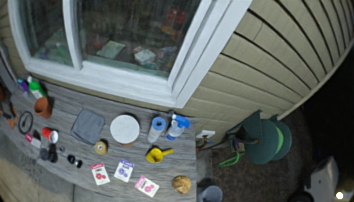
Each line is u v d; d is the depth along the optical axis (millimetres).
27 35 372
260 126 801
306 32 323
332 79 2593
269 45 435
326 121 2674
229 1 334
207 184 1374
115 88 685
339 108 2028
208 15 397
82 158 511
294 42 387
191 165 707
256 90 685
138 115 805
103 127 672
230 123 1043
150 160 608
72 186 812
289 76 562
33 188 426
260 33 402
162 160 677
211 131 1150
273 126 701
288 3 262
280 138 699
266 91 675
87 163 508
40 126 467
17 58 407
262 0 294
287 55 456
